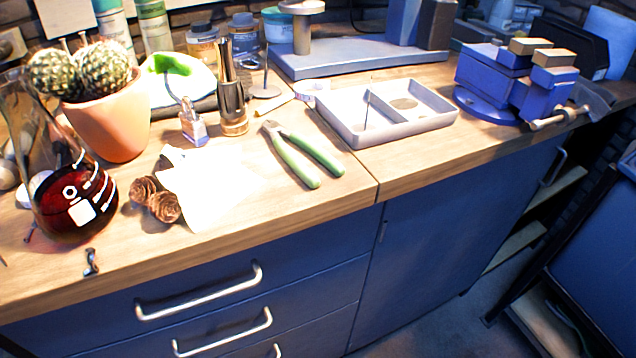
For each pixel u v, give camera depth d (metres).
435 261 0.735
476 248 0.836
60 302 0.279
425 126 0.464
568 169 1.050
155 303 0.381
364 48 0.667
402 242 0.576
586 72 0.694
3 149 0.408
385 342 1.100
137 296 0.357
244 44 0.686
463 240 0.735
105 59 0.299
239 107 0.432
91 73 0.300
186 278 0.376
